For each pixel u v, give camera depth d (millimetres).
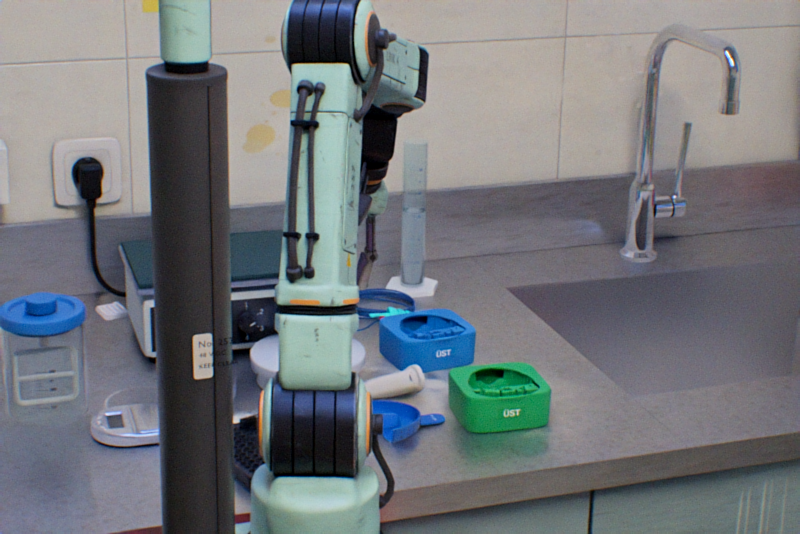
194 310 1006
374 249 1502
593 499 1575
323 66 1126
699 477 1609
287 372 1107
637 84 2141
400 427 1595
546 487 1528
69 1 1845
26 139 1882
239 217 1989
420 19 2002
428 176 2080
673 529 1621
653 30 2121
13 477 1480
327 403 1107
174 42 956
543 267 2086
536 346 1820
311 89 1123
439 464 1525
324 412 1104
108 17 1867
